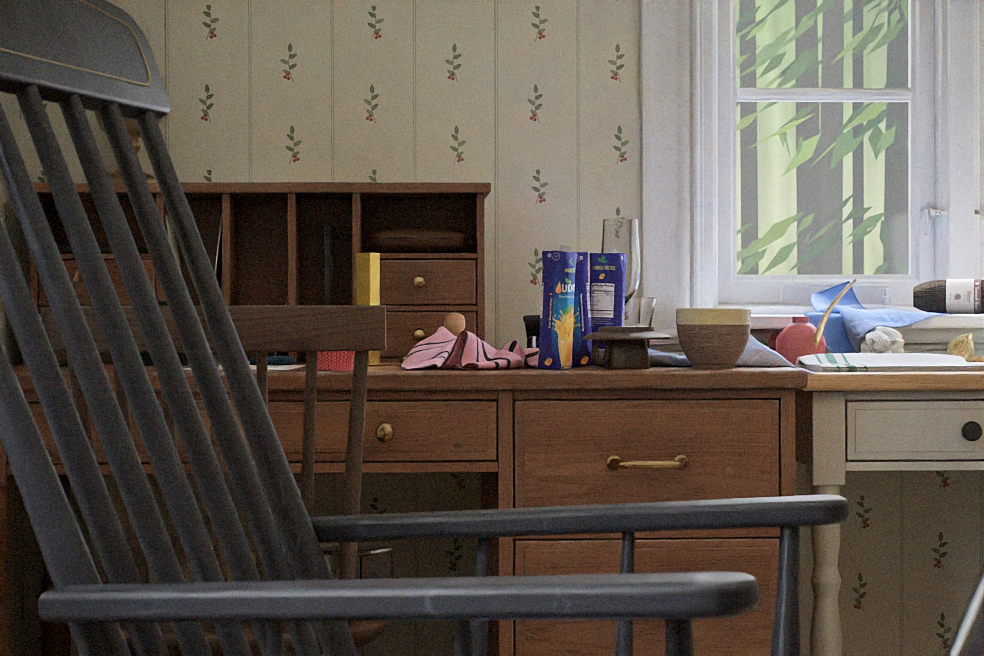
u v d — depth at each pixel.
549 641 2.778
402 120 3.361
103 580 2.534
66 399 1.511
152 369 2.881
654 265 3.367
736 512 1.773
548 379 2.763
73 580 1.427
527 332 3.282
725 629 2.789
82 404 2.477
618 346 2.827
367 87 3.358
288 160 3.353
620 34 3.377
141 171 1.812
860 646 3.405
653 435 2.783
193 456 1.708
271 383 2.745
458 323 3.037
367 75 3.358
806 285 3.498
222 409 1.780
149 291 1.727
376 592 1.306
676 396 2.786
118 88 1.831
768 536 2.794
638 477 2.782
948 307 3.359
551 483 2.777
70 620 1.385
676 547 2.787
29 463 1.434
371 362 3.043
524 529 1.815
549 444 2.776
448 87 3.364
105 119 1.814
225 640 1.627
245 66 3.349
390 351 3.176
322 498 3.361
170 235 3.192
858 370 2.997
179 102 3.344
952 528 3.410
